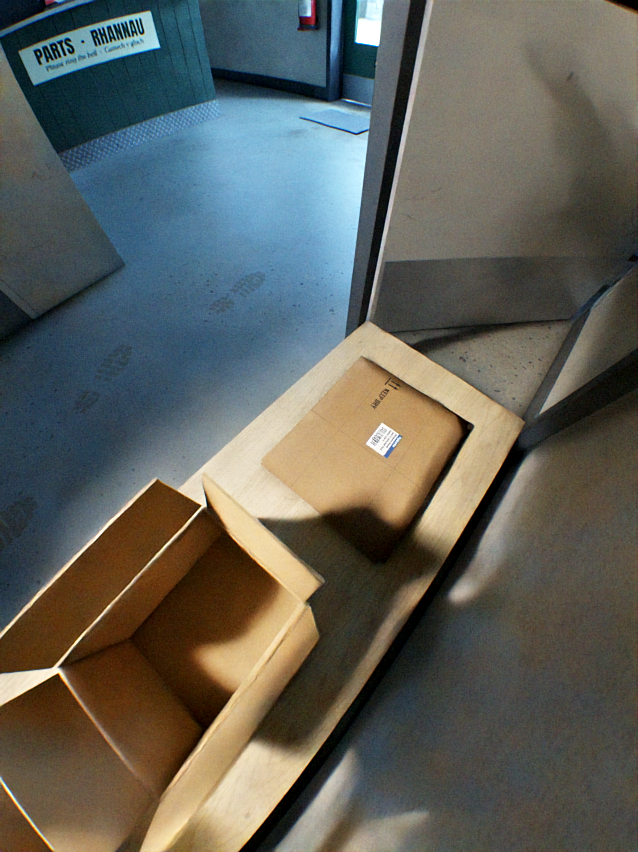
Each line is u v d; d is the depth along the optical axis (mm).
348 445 566
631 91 425
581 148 535
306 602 335
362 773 355
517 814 174
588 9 302
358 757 390
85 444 814
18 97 624
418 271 798
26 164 752
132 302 1088
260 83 2621
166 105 1834
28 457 790
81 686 294
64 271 1031
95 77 1441
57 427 836
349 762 398
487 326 1069
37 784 197
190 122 2021
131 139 1823
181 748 319
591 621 244
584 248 786
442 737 294
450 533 514
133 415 861
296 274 1176
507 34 364
